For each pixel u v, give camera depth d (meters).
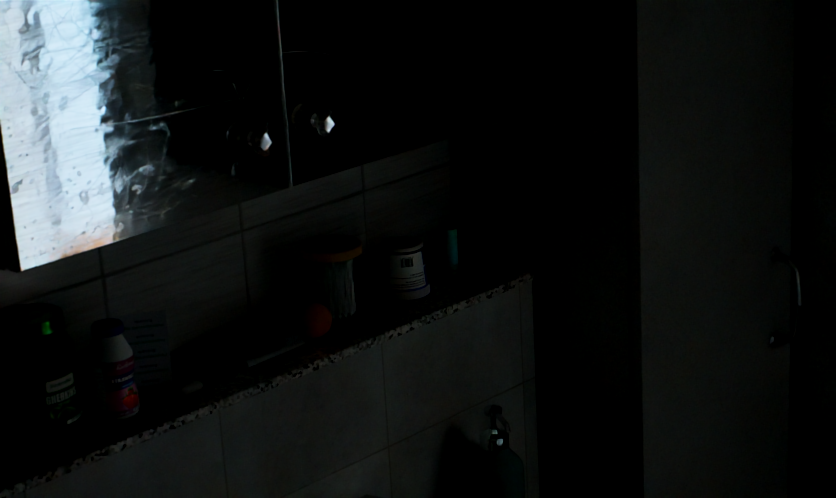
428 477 2.281
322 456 2.125
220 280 2.163
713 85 2.315
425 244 2.431
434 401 2.261
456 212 2.454
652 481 2.388
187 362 2.078
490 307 2.309
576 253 2.333
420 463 2.264
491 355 2.330
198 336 2.154
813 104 2.479
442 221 2.448
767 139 2.439
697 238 2.356
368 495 2.072
